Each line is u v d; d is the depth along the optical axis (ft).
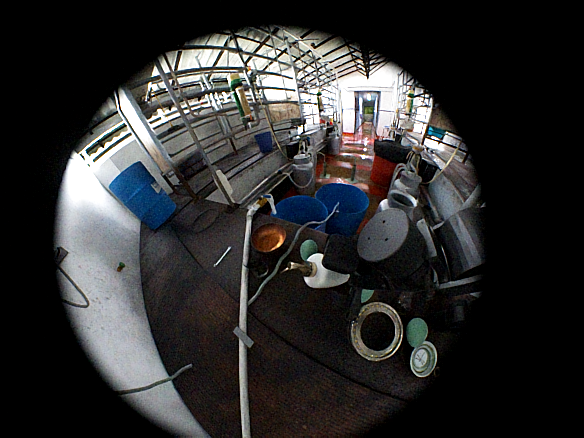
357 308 0.561
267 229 1.709
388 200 2.427
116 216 2.712
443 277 0.172
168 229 2.761
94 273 0.863
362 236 0.386
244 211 2.252
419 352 0.431
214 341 0.968
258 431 0.375
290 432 0.346
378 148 4.080
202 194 3.643
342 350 0.733
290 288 1.207
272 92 5.014
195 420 0.436
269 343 0.882
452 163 1.631
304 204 3.699
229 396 0.610
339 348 0.751
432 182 2.188
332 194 4.103
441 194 1.754
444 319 0.392
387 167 4.285
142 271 2.021
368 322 0.796
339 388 0.515
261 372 0.732
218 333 1.015
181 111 0.961
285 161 5.899
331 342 0.803
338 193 4.008
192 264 1.695
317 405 0.469
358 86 8.200
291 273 1.304
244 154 5.801
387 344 0.580
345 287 1.053
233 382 0.696
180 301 1.340
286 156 5.796
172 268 1.773
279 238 1.624
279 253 1.499
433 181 2.127
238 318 1.080
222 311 1.157
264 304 1.169
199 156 3.149
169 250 2.131
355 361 0.641
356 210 3.821
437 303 0.578
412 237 0.207
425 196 2.551
